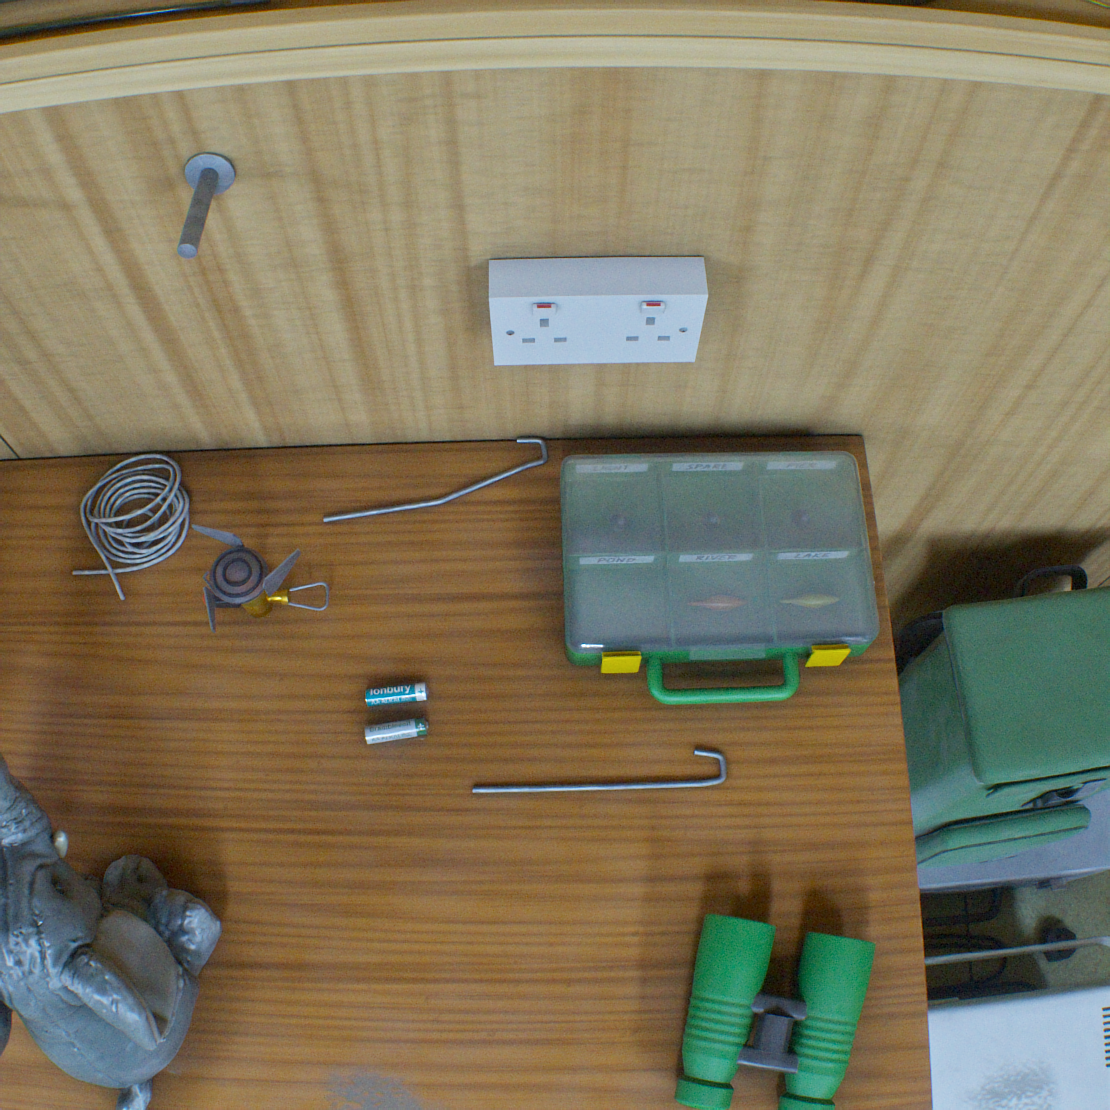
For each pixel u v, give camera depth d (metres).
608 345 0.810
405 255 0.759
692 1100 0.761
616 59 0.437
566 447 1.005
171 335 0.836
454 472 0.996
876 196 0.704
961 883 1.452
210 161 0.654
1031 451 1.046
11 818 0.661
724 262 0.774
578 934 0.847
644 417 0.980
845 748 0.901
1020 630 1.110
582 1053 0.812
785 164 0.677
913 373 0.913
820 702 0.916
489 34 0.423
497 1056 0.812
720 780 0.888
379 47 0.427
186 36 0.413
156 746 0.903
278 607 0.949
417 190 0.696
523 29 0.421
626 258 0.764
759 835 0.875
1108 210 0.705
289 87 0.605
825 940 0.796
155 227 0.714
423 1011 0.825
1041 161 0.664
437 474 0.995
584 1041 0.816
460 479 0.993
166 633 0.941
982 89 0.607
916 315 0.834
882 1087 0.797
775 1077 0.803
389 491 0.989
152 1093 0.796
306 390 0.921
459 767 0.898
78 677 0.926
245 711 0.915
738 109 0.632
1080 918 1.596
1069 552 1.294
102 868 0.864
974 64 0.433
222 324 0.826
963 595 1.425
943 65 0.434
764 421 0.989
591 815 0.883
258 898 0.857
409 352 0.874
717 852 0.871
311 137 0.645
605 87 0.616
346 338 0.852
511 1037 0.817
